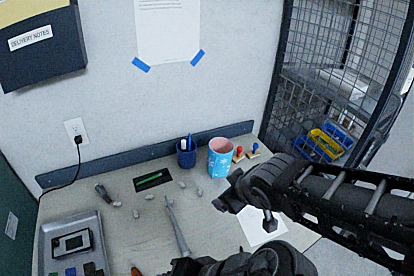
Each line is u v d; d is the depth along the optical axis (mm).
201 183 694
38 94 463
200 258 274
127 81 577
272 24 644
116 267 445
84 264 432
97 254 466
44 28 323
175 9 495
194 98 723
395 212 84
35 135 527
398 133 871
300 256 142
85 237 491
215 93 747
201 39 589
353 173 143
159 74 609
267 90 853
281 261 140
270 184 217
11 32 282
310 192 171
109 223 552
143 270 446
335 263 1107
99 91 555
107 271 409
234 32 614
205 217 584
